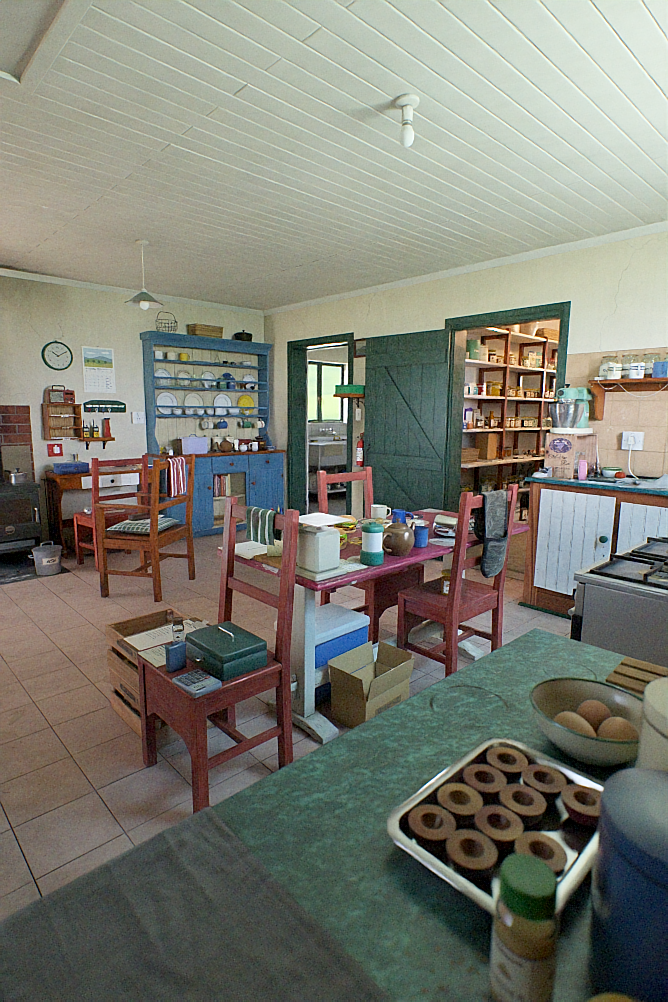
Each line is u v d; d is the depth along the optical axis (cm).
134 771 198.9
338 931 44.0
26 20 165.6
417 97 202.4
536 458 581.6
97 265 442.8
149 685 192.9
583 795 56.7
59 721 230.5
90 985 39.6
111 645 233.0
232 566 215.5
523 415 636.2
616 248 356.3
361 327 530.1
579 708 70.8
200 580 424.1
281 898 46.9
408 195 294.9
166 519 403.7
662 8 157.7
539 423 600.6
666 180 273.3
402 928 44.3
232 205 311.4
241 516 207.2
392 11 159.9
